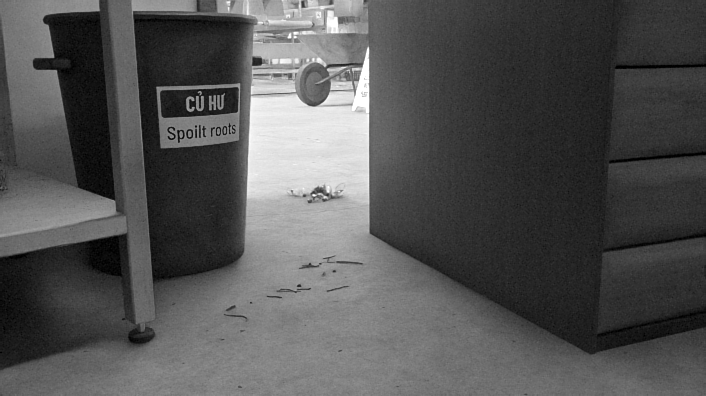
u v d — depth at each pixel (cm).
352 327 107.2
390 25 143.8
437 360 95.2
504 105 109.7
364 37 576.8
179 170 127.7
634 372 91.0
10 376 91.8
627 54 89.2
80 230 93.4
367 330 105.9
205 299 120.3
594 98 91.2
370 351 98.4
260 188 221.5
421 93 134.3
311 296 121.2
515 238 110.2
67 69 123.2
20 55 149.5
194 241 132.7
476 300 118.4
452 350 98.4
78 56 122.6
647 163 94.8
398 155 145.9
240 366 94.0
